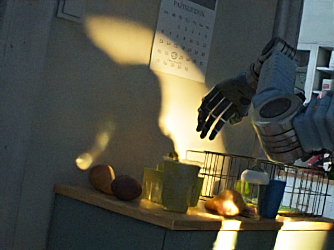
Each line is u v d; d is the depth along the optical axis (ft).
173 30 6.083
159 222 4.389
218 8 6.554
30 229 5.203
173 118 6.268
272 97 3.680
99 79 5.545
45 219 5.302
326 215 18.060
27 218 5.169
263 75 4.125
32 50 4.925
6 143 4.883
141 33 5.831
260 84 4.083
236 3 6.753
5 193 4.914
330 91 17.712
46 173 5.257
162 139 6.194
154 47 5.932
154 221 4.421
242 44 6.905
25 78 4.922
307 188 18.450
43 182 5.246
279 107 3.533
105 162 5.708
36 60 4.937
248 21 6.935
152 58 5.931
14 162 4.918
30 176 5.145
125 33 5.693
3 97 4.820
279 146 3.516
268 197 5.320
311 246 5.727
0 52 4.697
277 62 4.110
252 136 7.230
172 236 4.351
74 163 5.457
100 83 5.558
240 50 6.892
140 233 4.544
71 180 5.455
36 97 4.985
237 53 6.861
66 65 5.273
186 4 6.168
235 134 7.001
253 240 5.049
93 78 5.496
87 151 5.545
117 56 5.659
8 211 4.919
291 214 5.835
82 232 4.970
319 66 20.068
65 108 5.320
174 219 4.328
